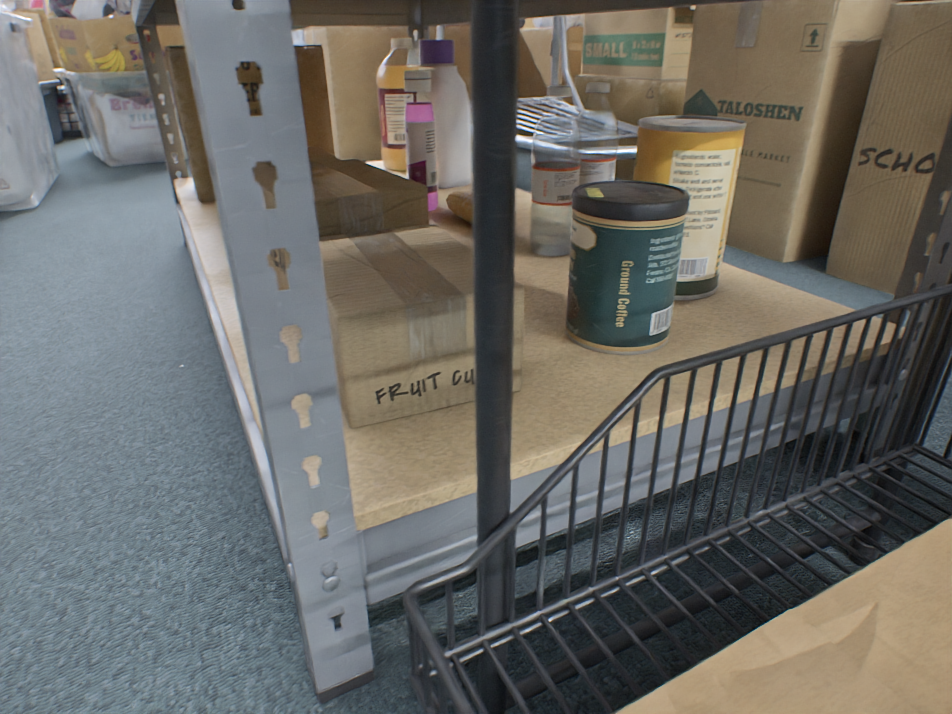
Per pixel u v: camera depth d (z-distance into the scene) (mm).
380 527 382
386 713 401
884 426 623
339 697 411
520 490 427
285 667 432
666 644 445
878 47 1097
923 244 571
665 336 562
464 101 1151
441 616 469
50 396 773
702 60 1277
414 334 434
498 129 205
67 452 665
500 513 281
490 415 257
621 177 1986
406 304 424
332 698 410
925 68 937
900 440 431
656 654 438
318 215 591
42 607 480
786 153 1151
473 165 216
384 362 434
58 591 494
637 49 1822
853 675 245
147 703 409
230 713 402
